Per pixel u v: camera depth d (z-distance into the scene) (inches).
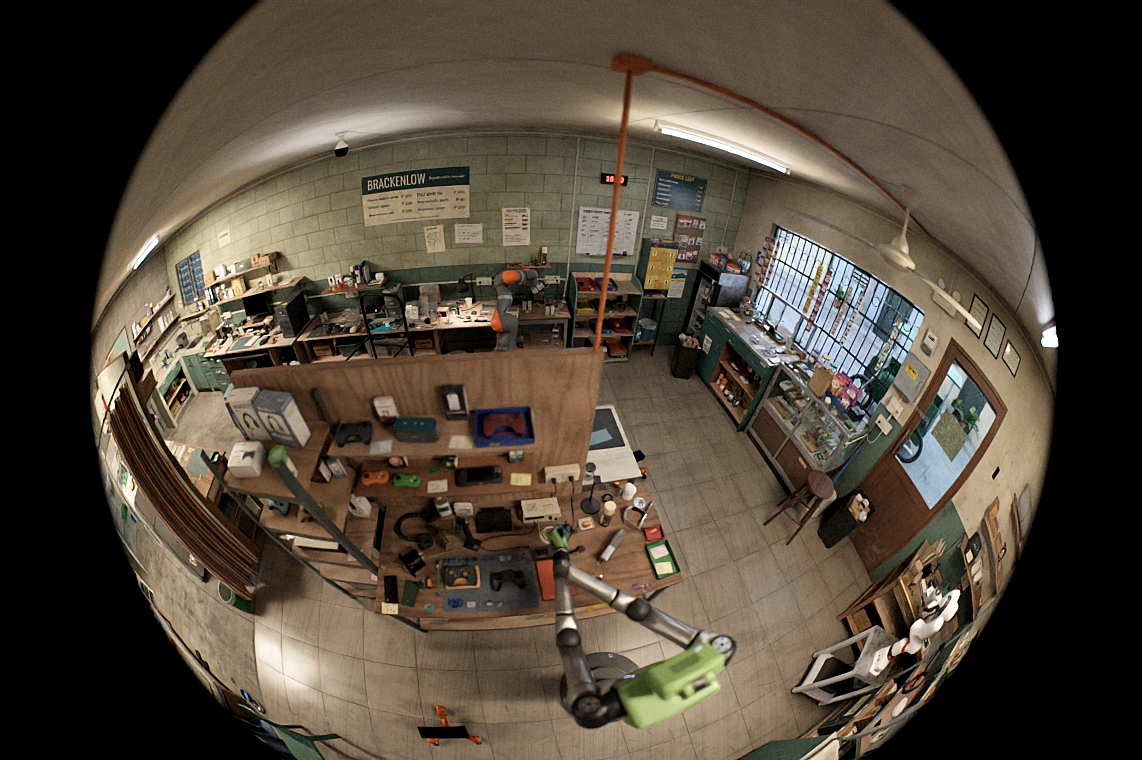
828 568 73.81
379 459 51.05
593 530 61.69
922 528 48.21
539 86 40.33
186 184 16.15
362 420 44.16
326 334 112.14
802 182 96.61
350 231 109.67
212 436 84.90
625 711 20.78
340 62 14.60
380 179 100.91
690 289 162.89
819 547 81.41
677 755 31.96
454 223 120.65
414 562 47.86
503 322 107.80
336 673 38.98
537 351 45.99
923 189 20.33
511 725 41.30
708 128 57.46
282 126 26.66
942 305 46.10
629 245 141.84
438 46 18.86
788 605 66.31
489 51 22.73
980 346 32.06
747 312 141.15
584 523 62.50
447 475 50.84
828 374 88.10
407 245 120.93
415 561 48.06
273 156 48.38
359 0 5.42
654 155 118.05
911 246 55.51
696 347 149.25
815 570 74.41
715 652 20.31
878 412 76.69
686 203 133.47
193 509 31.41
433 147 99.53
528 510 61.17
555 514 61.37
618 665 56.35
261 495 29.85
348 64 16.00
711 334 143.96
